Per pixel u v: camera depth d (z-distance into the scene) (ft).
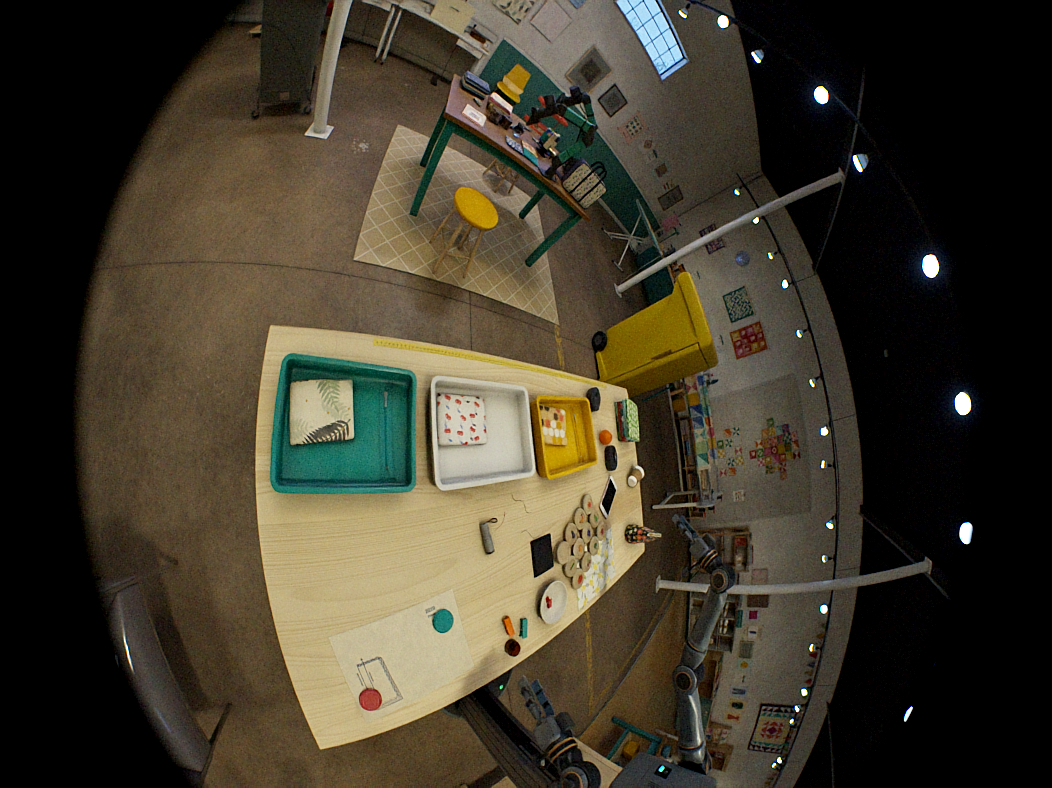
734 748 7.648
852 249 3.362
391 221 4.164
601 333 8.430
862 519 5.097
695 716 1.246
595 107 8.231
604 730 5.914
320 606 0.974
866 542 4.400
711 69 4.367
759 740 6.264
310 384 1.142
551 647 5.151
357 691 0.940
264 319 2.382
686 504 8.927
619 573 3.112
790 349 9.670
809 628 6.651
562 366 7.280
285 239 2.583
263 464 0.907
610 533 3.074
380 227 3.977
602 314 10.060
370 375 1.442
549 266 7.925
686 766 0.962
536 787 1.297
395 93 4.362
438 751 2.738
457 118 2.702
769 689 7.549
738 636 10.880
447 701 1.310
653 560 9.919
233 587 1.511
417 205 4.324
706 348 5.634
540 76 6.728
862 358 4.711
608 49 5.142
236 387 2.018
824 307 7.287
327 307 3.193
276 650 1.701
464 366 2.016
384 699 1.034
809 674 5.407
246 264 2.067
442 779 2.506
